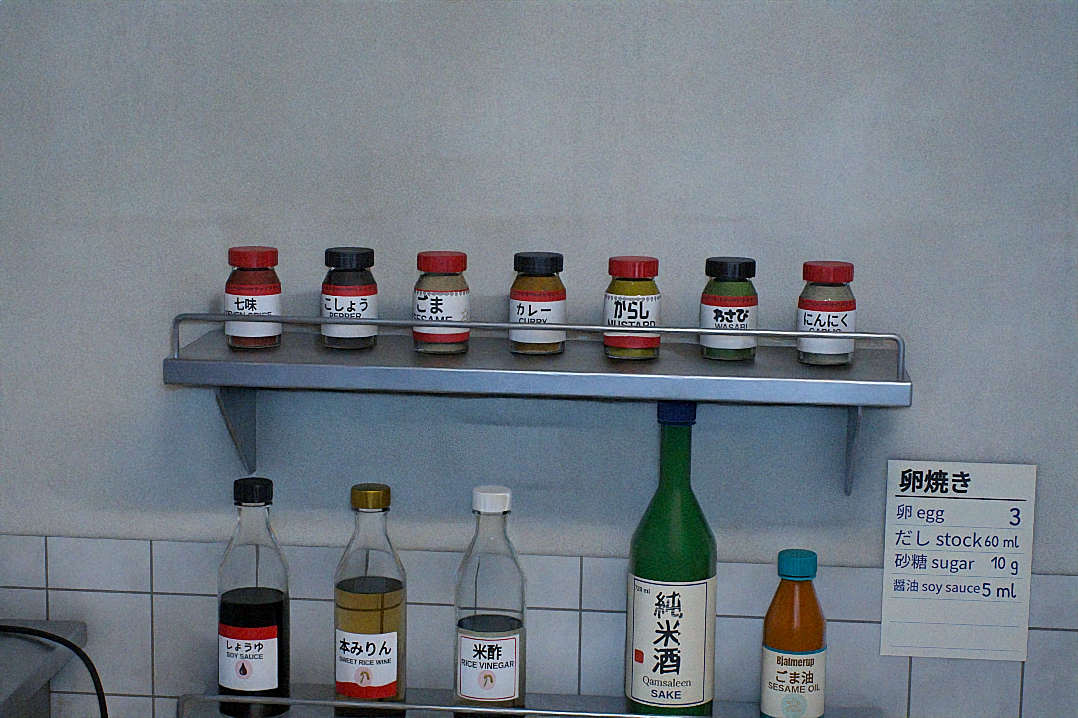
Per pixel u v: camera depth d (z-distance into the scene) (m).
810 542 1.964
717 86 1.909
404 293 1.964
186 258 1.977
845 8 1.888
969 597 1.953
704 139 1.917
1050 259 1.905
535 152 1.933
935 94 1.892
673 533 1.843
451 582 1.998
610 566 1.981
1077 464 1.931
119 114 1.962
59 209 1.981
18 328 2.003
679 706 1.860
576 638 1.995
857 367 1.825
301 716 1.930
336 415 1.987
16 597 2.040
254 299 1.859
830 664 1.976
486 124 1.933
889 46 1.889
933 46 1.886
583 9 1.909
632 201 1.931
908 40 1.887
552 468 1.976
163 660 2.036
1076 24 1.872
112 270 1.986
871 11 1.886
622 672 1.996
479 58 1.924
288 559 2.009
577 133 1.926
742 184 1.920
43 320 1.999
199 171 1.964
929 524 1.946
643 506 1.974
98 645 2.039
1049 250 1.904
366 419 1.985
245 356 1.834
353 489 1.880
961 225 1.908
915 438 1.941
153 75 1.954
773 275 1.930
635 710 1.876
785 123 1.908
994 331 1.919
